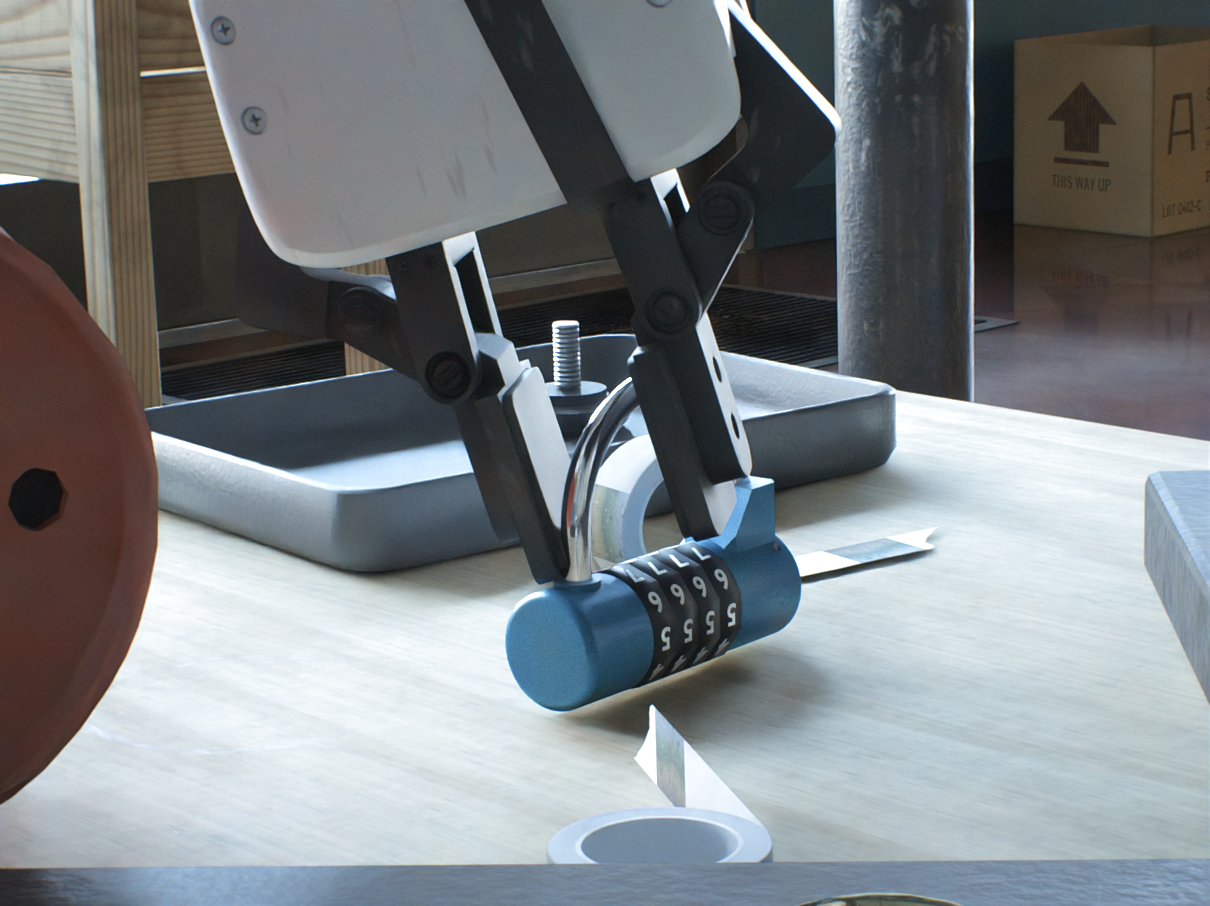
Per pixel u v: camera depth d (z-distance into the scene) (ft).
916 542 2.342
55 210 14.451
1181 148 17.393
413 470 2.613
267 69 1.837
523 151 1.827
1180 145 17.382
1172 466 2.600
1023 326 14.540
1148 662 2.016
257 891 1.403
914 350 5.280
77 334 1.474
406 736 1.902
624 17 1.794
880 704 1.940
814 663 2.036
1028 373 13.350
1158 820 1.705
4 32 8.058
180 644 2.130
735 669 2.028
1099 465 2.613
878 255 5.255
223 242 15.131
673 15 1.792
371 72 1.822
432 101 1.822
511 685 2.006
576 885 1.399
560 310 15.294
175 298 14.989
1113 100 17.345
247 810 1.768
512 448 1.897
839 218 5.324
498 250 16.346
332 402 2.731
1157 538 2.147
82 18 7.719
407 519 2.295
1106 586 2.212
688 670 2.029
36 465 1.481
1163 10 19.478
